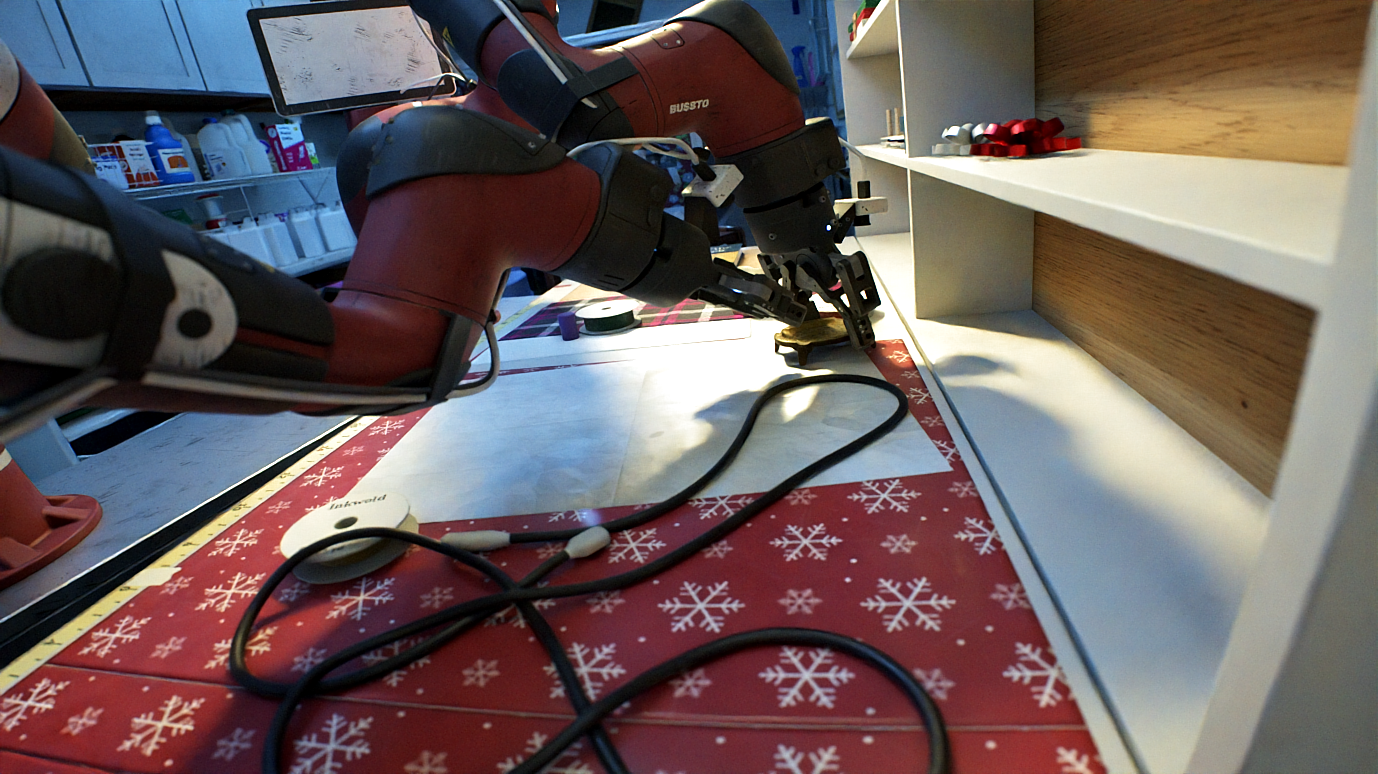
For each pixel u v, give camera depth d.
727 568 0.326
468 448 0.517
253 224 1.943
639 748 0.229
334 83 0.868
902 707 0.229
